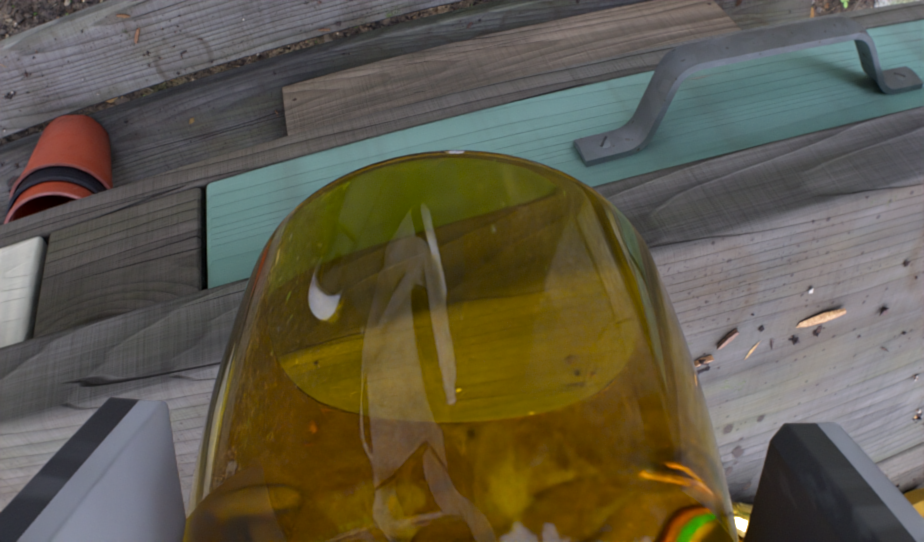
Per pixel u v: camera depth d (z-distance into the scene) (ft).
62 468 0.247
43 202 2.420
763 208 0.805
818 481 0.257
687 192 0.836
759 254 0.817
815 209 0.797
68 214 1.142
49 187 2.119
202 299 0.837
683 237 0.795
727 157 0.863
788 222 0.796
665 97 0.973
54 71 2.317
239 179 1.114
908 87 1.039
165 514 0.305
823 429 0.291
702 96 1.091
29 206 2.340
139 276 1.026
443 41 2.576
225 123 2.611
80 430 0.274
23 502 0.224
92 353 0.810
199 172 1.152
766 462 0.300
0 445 0.775
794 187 0.818
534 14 2.571
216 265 1.007
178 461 0.853
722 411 1.033
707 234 0.794
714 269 0.818
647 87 1.010
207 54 2.419
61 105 2.406
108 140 2.504
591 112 1.098
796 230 0.804
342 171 1.090
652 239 0.800
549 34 2.498
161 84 3.379
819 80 1.084
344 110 2.378
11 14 2.955
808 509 0.255
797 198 0.807
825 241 0.829
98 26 2.255
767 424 1.095
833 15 1.206
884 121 0.869
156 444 0.296
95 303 1.006
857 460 0.265
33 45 2.235
